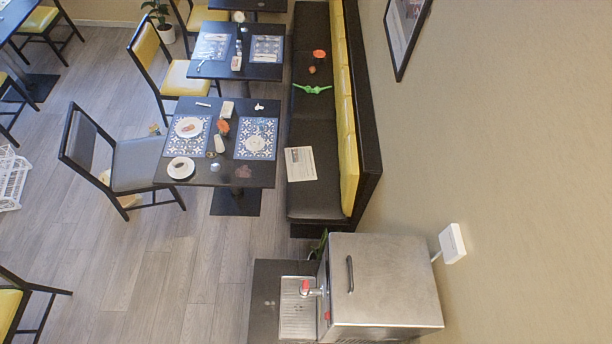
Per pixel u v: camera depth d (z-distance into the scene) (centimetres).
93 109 308.0
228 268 229.3
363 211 194.9
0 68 334.6
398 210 134.1
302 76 277.4
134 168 218.8
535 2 60.8
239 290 221.3
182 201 244.0
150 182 214.4
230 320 210.7
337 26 234.1
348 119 181.0
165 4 343.0
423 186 109.5
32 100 309.1
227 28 262.4
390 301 86.0
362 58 204.6
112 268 226.4
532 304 59.0
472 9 82.6
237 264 231.1
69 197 255.7
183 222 247.4
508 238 66.0
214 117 208.5
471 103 81.5
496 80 71.7
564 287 52.3
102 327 205.8
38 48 354.4
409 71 126.8
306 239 241.2
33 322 206.0
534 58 60.6
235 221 249.5
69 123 188.1
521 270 62.0
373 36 188.5
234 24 265.8
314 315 127.8
